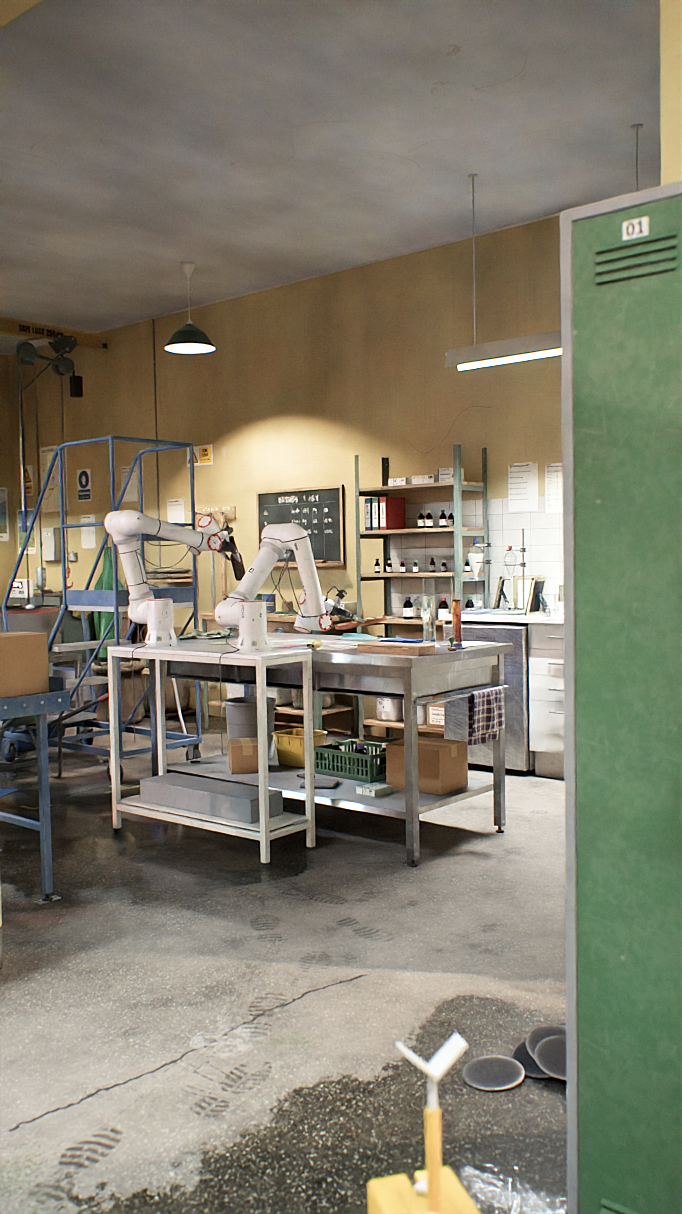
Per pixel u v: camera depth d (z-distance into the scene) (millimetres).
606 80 4450
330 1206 2026
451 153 5228
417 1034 2746
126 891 3979
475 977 3108
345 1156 2194
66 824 5011
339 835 4720
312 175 5493
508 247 6422
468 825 4852
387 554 7157
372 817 5034
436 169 5441
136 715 8032
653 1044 1653
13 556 10141
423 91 4523
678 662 1593
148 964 3256
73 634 9187
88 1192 2085
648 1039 1658
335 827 4861
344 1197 2053
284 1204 2035
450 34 4032
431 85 4466
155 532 4744
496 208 6074
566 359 1689
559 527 6294
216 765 5255
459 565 6397
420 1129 2291
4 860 4424
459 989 3025
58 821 5072
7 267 7095
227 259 7005
